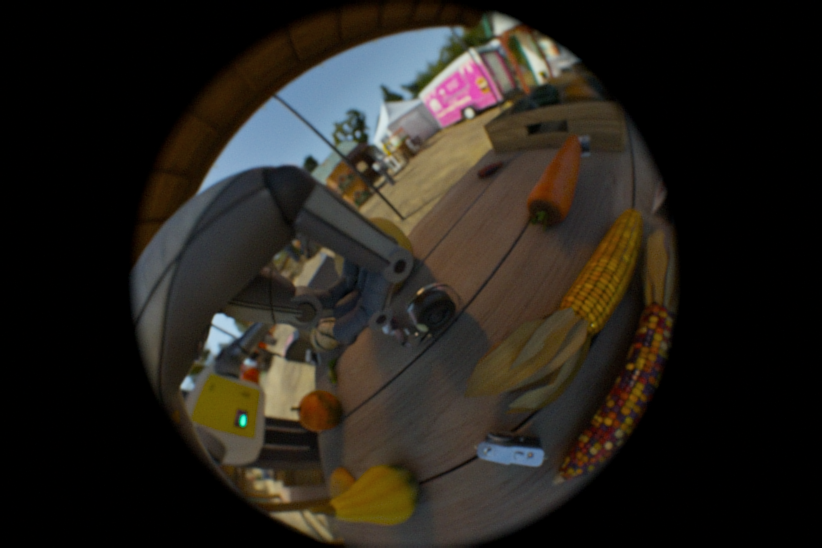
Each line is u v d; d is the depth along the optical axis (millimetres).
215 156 786
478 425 108
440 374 169
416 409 158
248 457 166
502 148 323
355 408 217
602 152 112
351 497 56
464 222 293
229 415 204
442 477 88
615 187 92
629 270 54
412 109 6890
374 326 74
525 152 270
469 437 105
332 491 107
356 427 188
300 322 73
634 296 57
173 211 682
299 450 354
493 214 249
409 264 70
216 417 163
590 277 79
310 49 602
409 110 6866
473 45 4323
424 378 179
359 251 50
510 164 287
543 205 141
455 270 245
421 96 4606
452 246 280
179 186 610
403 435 144
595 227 111
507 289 170
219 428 147
